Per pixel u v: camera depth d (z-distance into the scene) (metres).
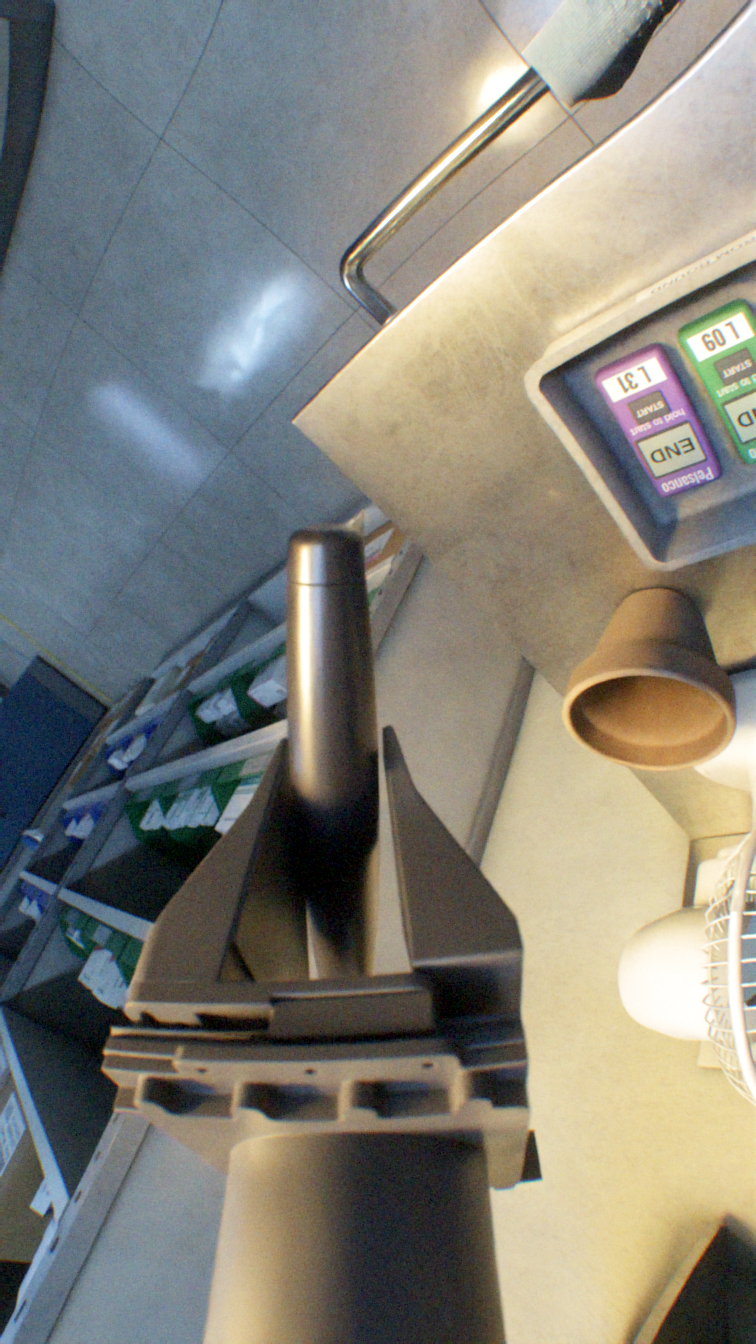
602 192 0.223
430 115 0.793
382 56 0.730
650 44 0.612
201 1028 0.102
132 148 0.967
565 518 0.384
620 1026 0.563
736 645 0.406
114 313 1.347
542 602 0.450
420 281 1.067
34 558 2.505
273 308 1.218
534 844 0.848
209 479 1.727
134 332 1.380
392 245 1.023
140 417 1.618
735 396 0.259
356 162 0.903
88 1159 0.560
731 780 0.490
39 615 2.965
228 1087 0.093
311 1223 0.076
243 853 0.131
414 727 0.903
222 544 1.948
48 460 1.919
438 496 0.409
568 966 0.668
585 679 0.354
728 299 0.235
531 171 0.823
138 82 0.851
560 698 1.021
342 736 0.139
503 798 0.965
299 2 0.696
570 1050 0.585
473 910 0.108
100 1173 0.446
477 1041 0.091
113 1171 0.455
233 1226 0.081
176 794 1.262
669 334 0.263
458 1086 0.087
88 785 2.353
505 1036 0.091
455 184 0.887
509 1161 0.107
